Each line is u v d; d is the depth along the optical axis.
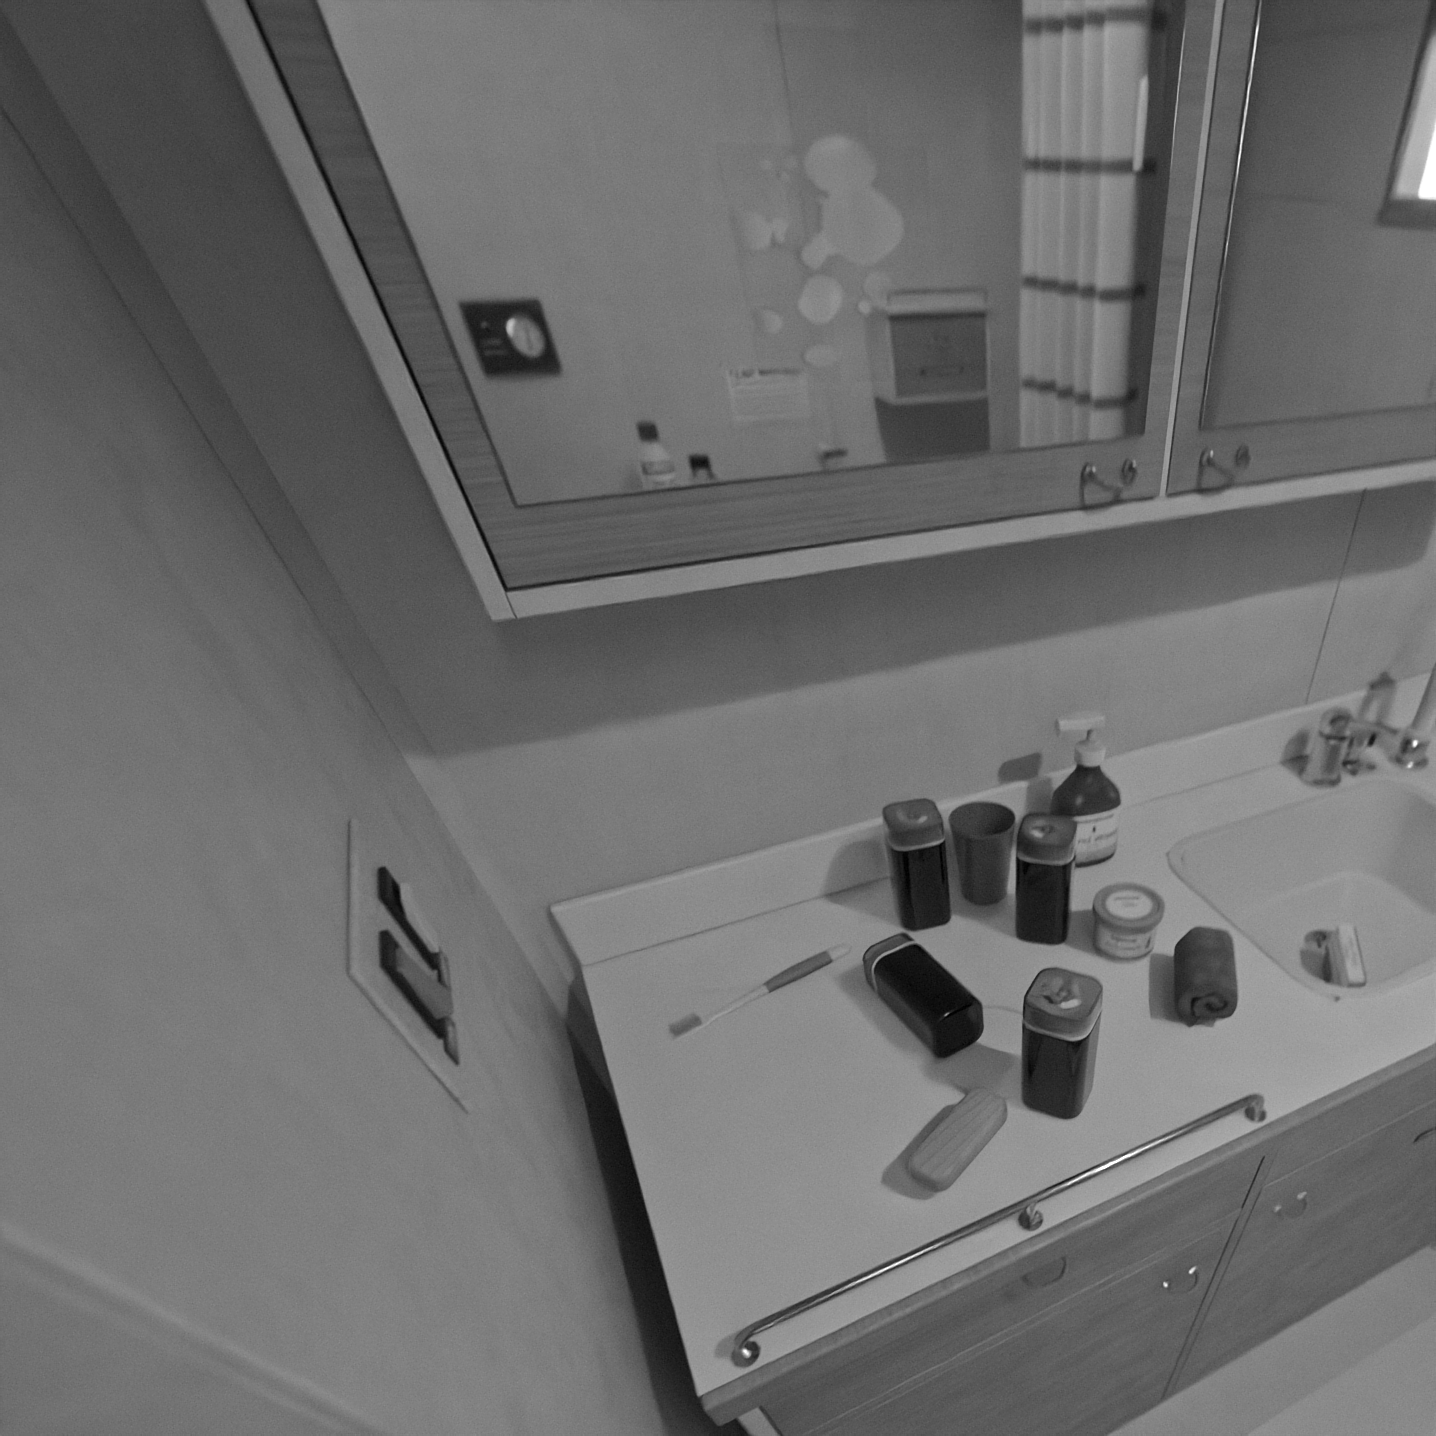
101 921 0.206
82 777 0.222
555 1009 0.771
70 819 0.210
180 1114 0.206
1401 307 0.594
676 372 0.429
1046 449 0.546
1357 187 0.526
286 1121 0.251
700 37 0.359
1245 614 0.881
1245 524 0.806
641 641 0.623
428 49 0.328
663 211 0.388
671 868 0.761
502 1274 0.373
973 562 0.703
